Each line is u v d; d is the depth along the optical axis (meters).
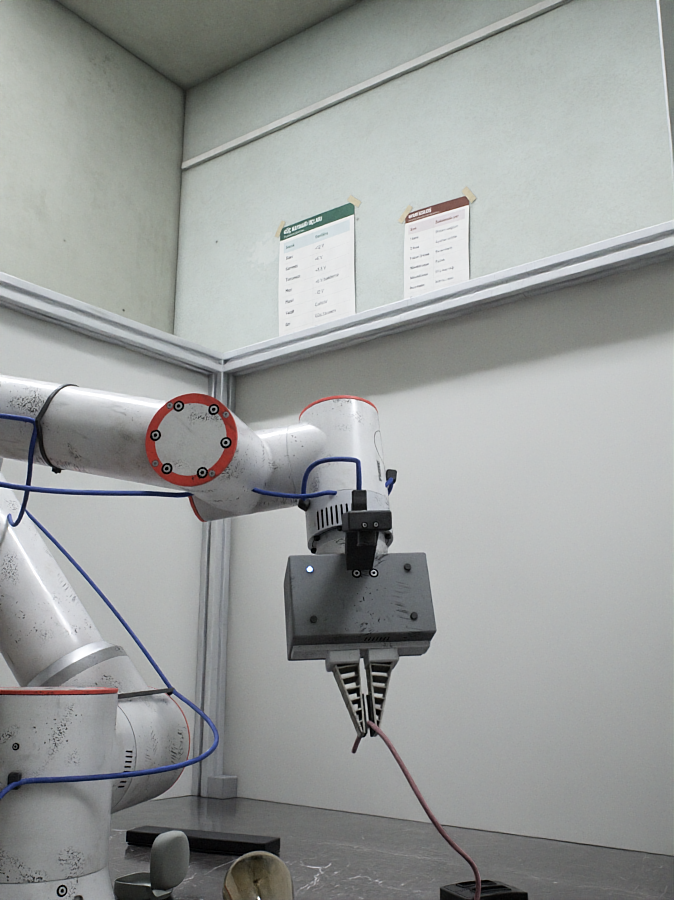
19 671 0.879
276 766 1.570
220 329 3.018
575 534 1.299
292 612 0.748
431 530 1.457
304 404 1.689
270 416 1.740
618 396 1.297
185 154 3.311
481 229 2.471
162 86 3.275
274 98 3.079
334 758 1.495
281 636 1.619
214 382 1.807
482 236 2.465
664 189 2.178
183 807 1.494
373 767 1.444
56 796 0.695
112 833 1.263
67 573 1.497
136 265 3.053
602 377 1.318
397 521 1.503
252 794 1.593
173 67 3.249
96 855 0.715
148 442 0.749
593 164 2.305
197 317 3.099
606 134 2.299
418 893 0.944
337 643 0.758
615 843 1.184
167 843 0.911
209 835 1.155
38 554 0.927
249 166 3.088
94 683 0.854
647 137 2.230
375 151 2.758
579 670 1.258
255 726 1.618
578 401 1.335
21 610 0.886
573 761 1.240
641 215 2.200
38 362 1.511
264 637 1.644
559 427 1.347
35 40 2.829
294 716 1.566
